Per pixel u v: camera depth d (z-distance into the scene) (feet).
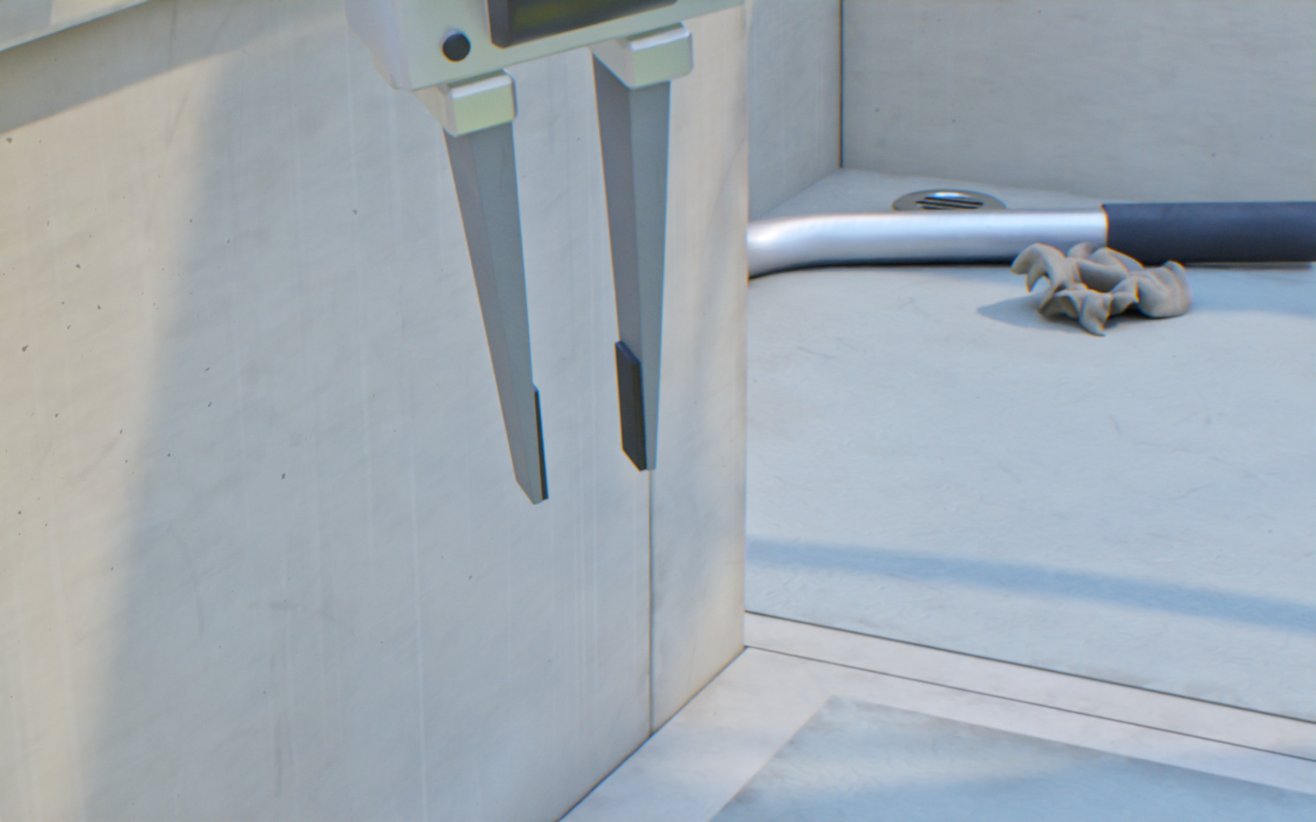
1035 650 3.429
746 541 3.853
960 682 3.374
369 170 2.552
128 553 2.339
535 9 1.753
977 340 4.582
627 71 1.876
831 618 3.582
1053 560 3.688
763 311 4.827
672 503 3.259
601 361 3.030
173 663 2.426
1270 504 3.799
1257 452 3.991
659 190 1.951
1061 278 4.615
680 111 3.093
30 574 2.230
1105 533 3.758
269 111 2.397
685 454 3.266
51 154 2.155
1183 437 4.076
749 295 4.922
